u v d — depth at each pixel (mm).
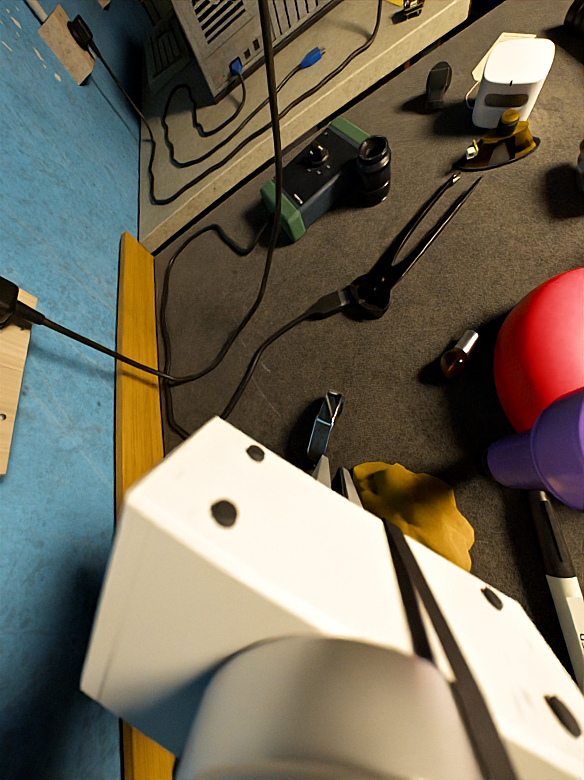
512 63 237
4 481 183
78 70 442
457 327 232
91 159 421
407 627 51
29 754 144
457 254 251
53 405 237
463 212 260
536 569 166
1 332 183
